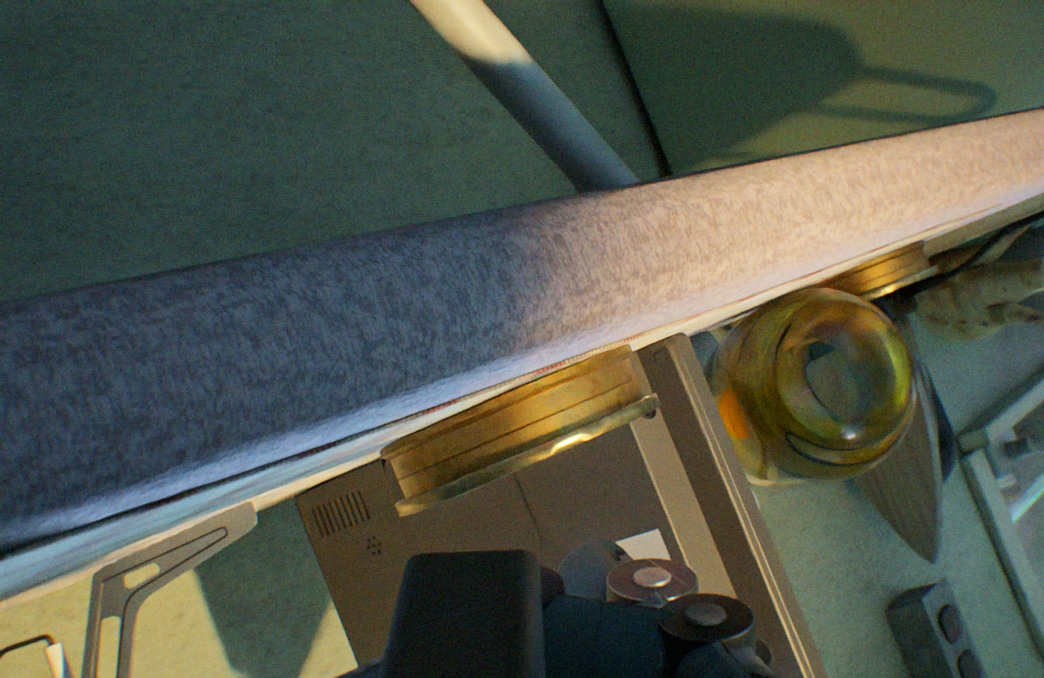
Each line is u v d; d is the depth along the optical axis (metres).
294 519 0.688
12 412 0.144
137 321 0.160
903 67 0.943
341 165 0.806
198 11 0.760
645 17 1.068
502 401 0.275
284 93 0.790
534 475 0.427
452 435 0.279
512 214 0.225
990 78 0.907
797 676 0.396
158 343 0.161
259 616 0.651
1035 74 0.888
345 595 0.494
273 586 0.664
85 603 0.585
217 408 0.165
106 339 0.155
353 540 0.486
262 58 0.787
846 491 1.146
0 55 0.649
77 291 0.162
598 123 1.046
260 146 0.761
